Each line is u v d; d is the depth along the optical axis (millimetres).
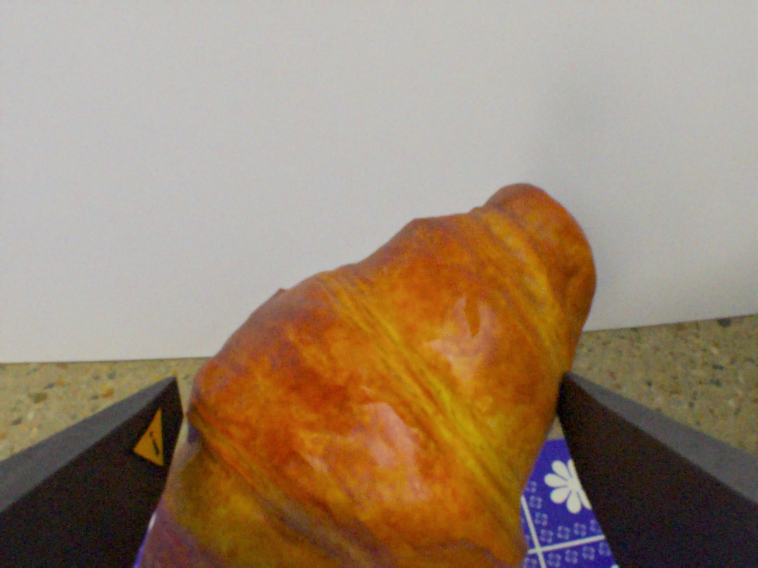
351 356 80
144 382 218
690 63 159
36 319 202
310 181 176
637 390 223
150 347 223
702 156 187
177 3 130
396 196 185
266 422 76
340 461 72
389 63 151
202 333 220
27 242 176
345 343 82
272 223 186
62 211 169
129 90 145
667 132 178
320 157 170
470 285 90
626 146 181
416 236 102
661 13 146
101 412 73
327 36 143
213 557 76
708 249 224
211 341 225
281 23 139
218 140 161
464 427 80
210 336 222
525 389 88
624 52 155
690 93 167
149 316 210
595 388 86
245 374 84
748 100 171
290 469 73
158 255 189
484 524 72
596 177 189
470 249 96
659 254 222
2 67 131
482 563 74
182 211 177
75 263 186
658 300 245
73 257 184
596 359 239
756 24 149
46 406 202
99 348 219
